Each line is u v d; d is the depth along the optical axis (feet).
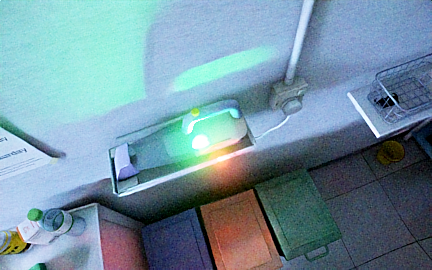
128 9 1.205
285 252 3.284
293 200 3.561
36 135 1.732
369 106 2.625
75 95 1.551
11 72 1.263
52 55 1.268
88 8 1.133
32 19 1.084
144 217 4.355
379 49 2.220
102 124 1.872
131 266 3.157
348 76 2.459
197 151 1.874
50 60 1.288
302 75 2.182
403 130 5.199
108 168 2.470
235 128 1.858
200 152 1.903
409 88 2.679
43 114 1.591
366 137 4.638
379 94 2.659
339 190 5.115
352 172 5.256
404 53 2.428
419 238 4.544
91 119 1.786
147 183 1.968
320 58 2.054
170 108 1.969
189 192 3.987
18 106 1.464
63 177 2.338
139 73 1.569
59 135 1.817
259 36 1.632
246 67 1.849
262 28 1.582
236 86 2.004
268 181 3.739
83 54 1.329
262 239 3.367
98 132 1.938
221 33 1.511
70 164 2.190
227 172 3.760
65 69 1.368
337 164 5.368
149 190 3.337
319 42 1.877
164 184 3.330
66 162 2.143
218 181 3.994
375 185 5.081
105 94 1.627
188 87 1.826
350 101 2.990
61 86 1.456
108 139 2.058
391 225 4.694
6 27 1.080
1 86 1.312
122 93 1.668
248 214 3.531
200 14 1.357
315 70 2.181
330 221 3.402
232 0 1.347
